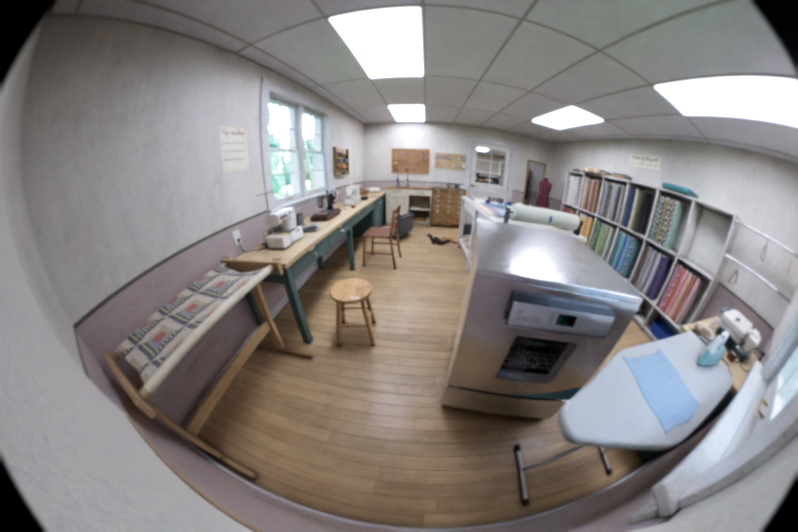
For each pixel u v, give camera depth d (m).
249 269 1.102
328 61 1.206
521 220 1.547
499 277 0.655
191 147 0.722
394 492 0.670
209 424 0.773
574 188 2.951
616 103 0.964
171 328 0.535
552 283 0.596
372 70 1.486
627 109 0.940
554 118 2.116
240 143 1.128
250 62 0.849
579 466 0.601
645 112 0.779
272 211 1.651
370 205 3.369
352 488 0.673
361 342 1.649
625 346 1.331
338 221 2.126
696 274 0.799
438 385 1.295
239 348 1.328
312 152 2.341
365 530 0.384
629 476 0.349
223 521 0.074
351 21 0.689
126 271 0.446
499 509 0.529
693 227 0.800
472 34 0.806
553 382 0.774
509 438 0.897
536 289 0.625
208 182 0.943
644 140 1.285
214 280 0.910
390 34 0.879
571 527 0.149
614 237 2.171
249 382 1.161
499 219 1.782
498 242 0.904
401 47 1.067
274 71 1.140
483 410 1.023
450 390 1.011
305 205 2.303
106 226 0.306
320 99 2.096
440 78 1.670
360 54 1.150
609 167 2.156
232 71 0.746
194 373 0.848
